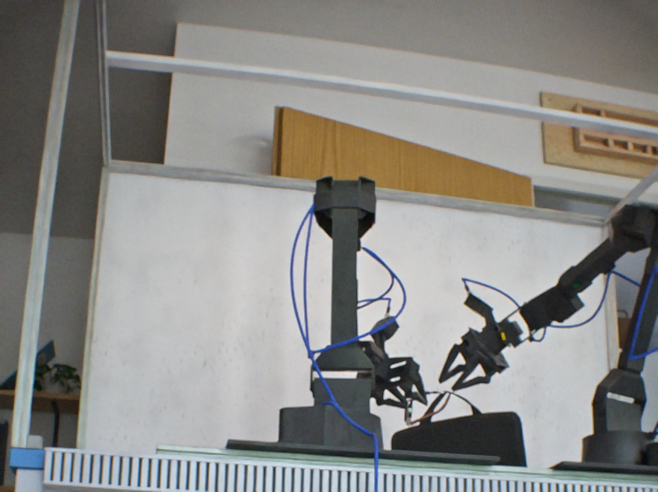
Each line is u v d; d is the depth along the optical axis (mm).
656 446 1501
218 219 2580
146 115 3668
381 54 3222
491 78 3281
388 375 1875
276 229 2607
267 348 2527
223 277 2542
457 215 2717
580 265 1722
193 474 1267
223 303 2526
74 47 3238
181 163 2998
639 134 2323
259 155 3052
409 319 2611
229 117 3064
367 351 1838
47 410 4492
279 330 2539
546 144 3234
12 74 3387
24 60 3305
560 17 3017
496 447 2071
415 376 1843
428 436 2183
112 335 2452
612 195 3255
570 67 3281
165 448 1310
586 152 3248
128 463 1255
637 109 3345
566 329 2699
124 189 2549
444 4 2989
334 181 1584
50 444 4502
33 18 3074
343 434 1383
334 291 1547
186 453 1317
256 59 3131
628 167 3278
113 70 3376
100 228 2485
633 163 3286
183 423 2439
